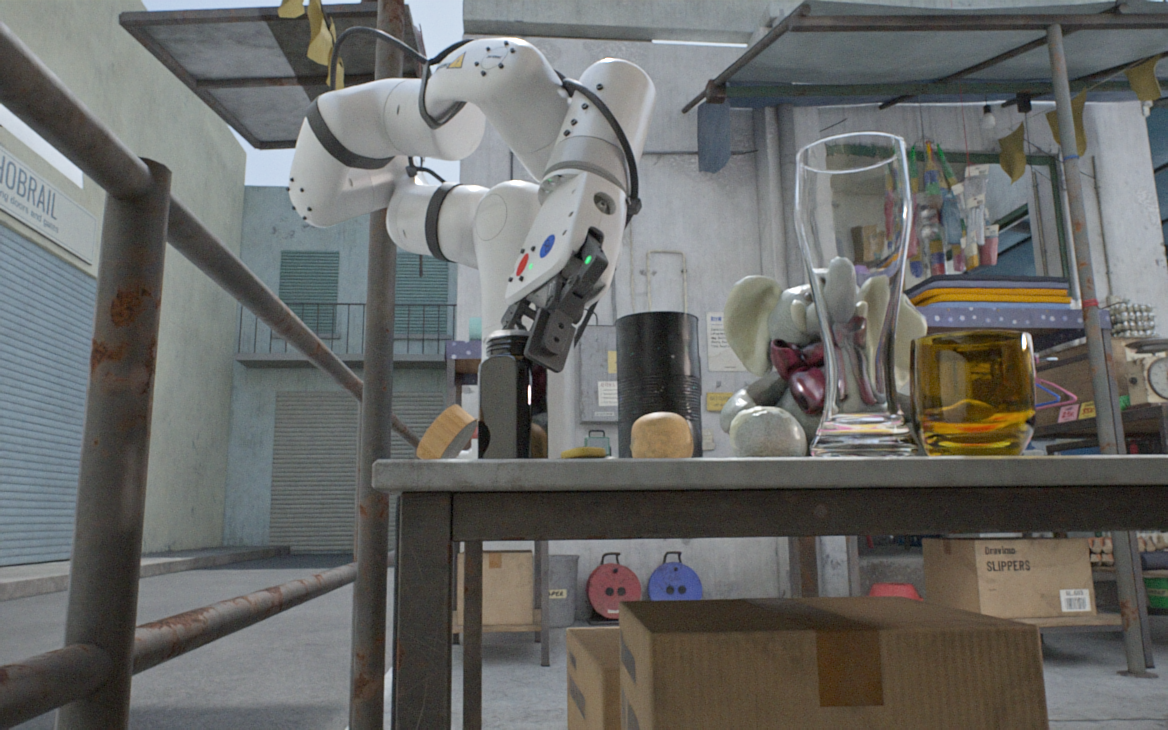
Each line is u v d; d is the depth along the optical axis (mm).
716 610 727
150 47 3029
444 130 817
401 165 1005
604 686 874
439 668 455
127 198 632
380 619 1232
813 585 1324
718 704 581
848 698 585
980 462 490
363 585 1233
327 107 850
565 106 726
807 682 587
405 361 13022
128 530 602
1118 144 4943
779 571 4266
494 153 4552
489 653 3138
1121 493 514
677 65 4757
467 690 1245
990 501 505
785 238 4404
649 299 4433
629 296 4477
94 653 564
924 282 3027
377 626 1226
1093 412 3172
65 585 6224
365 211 1002
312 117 857
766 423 625
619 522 481
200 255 776
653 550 4244
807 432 704
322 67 3434
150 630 663
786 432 623
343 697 2383
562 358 583
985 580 2763
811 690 586
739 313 826
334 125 848
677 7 4826
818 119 4555
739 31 4840
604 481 467
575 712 1091
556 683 2552
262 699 2363
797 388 705
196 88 3464
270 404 13333
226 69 3379
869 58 3335
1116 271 4788
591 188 622
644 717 613
